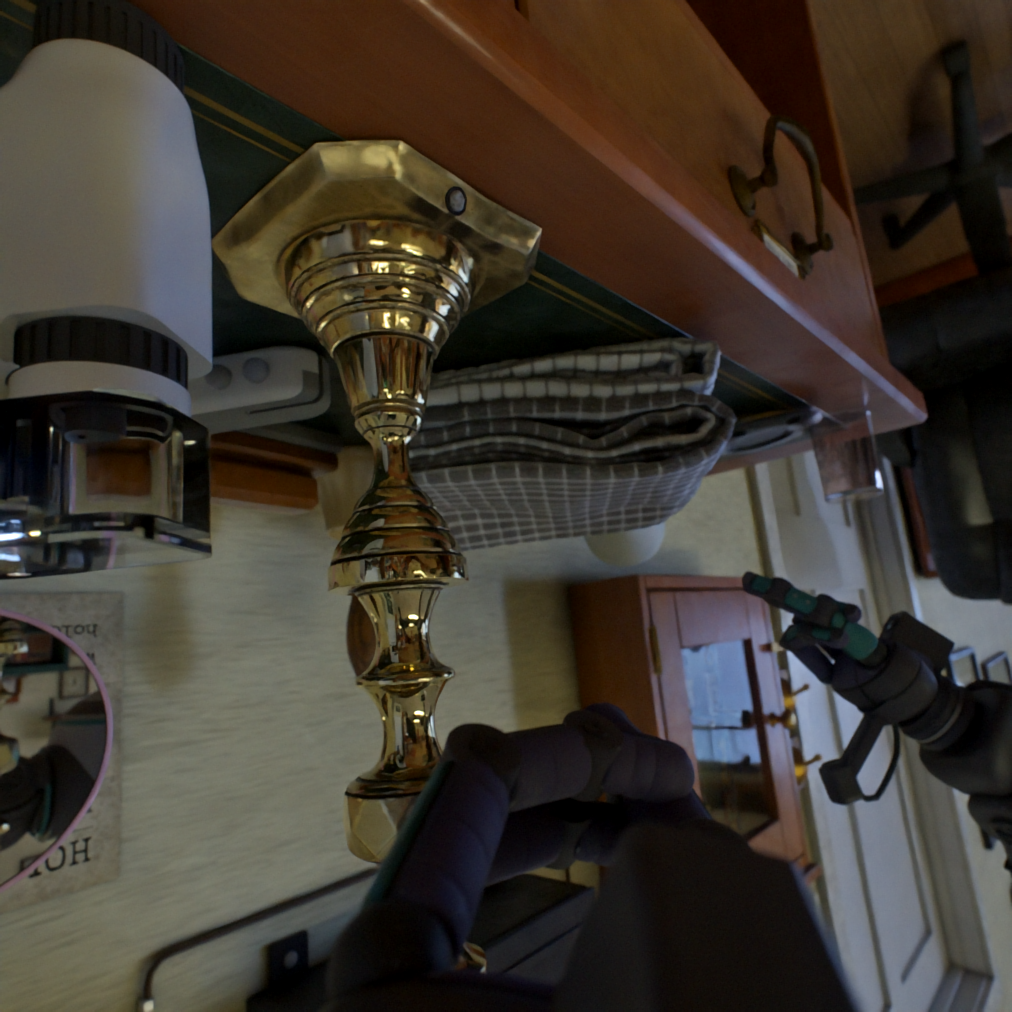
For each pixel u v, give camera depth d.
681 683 0.730
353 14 0.148
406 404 0.216
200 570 0.466
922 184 1.555
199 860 0.429
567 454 0.315
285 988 0.439
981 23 1.251
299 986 0.439
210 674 0.457
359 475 0.451
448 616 0.627
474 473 0.314
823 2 1.174
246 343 0.291
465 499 0.360
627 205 0.223
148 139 0.131
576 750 0.107
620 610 0.717
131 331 0.126
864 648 0.332
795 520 1.607
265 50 0.154
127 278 0.122
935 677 0.350
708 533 1.067
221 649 0.466
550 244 0.241
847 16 1.207
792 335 0.339
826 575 1.696
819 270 0.425
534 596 0.724
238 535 0.491
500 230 0.219
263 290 0.234
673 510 0.414
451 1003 0.059
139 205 0.126
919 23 1.237
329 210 0.196
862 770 1.645
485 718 0.636
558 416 0.319
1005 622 3.339
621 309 0.294
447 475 0.315
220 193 0.198
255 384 0.290
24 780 0.292
